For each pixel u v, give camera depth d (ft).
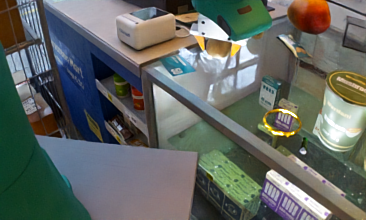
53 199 0.774
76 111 4.925
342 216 1.188
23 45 2.945
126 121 3.576
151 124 2.459
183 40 2.465
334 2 6.581
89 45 3.000
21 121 0.635
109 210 1.076
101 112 3.627
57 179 0.866
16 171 0.609
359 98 1.218
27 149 0.655
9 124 0.574
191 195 1.140
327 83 1.314
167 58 2.205
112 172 1.230
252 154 1.561
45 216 0.728
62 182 0.942
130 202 1.110
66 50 3.886
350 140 1.350
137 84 2.413
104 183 1.181
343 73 1.395
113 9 3.205
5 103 0.556
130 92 3.066
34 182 0.681
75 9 3.314
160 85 2.052
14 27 2.779
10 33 2.780
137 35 2.203
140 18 2.266
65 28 3.530
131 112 2.786
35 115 3.649
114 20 2.906
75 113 5.075
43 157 0.771
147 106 2.369
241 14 1.233
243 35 1.232
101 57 2.843
